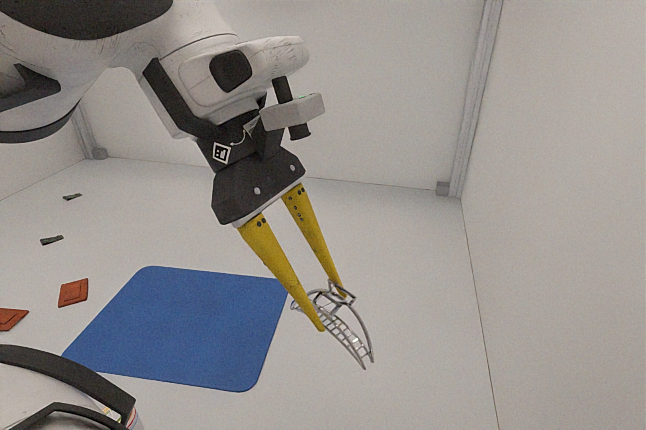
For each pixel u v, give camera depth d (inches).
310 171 53.06
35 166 51.36
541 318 18.67
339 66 44.88
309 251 38.45
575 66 18.26
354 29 42.47
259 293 32.89
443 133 46.20
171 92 10.33
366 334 13.45
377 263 36.81
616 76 14.45
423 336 29.09
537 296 19.49
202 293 32.87
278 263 12.09
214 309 31.24
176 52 10.19
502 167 29.47
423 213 45.05
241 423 23.24
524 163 24.19
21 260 37.04
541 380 17.84
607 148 14.45
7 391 8.87
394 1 40.22
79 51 8.18
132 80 51.98
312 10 42.44
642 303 11.43
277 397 24.72
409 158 48.81
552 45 21.74
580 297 15.13
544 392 17.37
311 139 50.52
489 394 24.97
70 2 7.47
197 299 32.24
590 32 17.11
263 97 12.92
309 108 10.46
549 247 18.72
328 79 45.95
